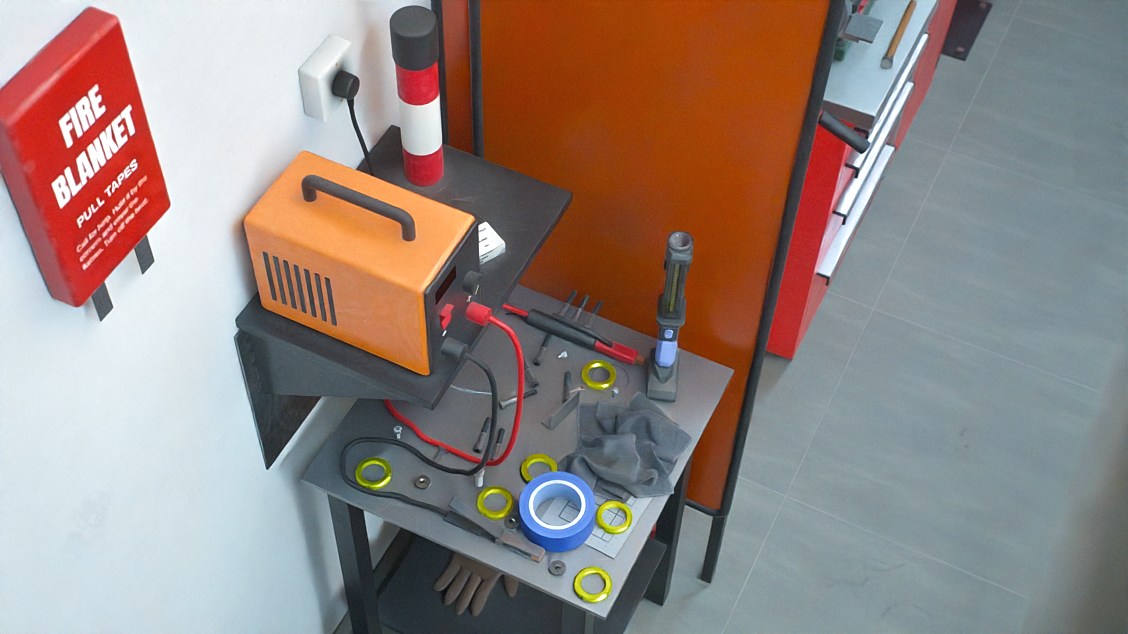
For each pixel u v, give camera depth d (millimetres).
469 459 2386
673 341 2404
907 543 3237
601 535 2318
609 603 2250
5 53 1458
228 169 1926
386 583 3158
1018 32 4252
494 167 2279
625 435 2378
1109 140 3994
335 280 1941
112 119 1585
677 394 2489
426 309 1900
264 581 2565
